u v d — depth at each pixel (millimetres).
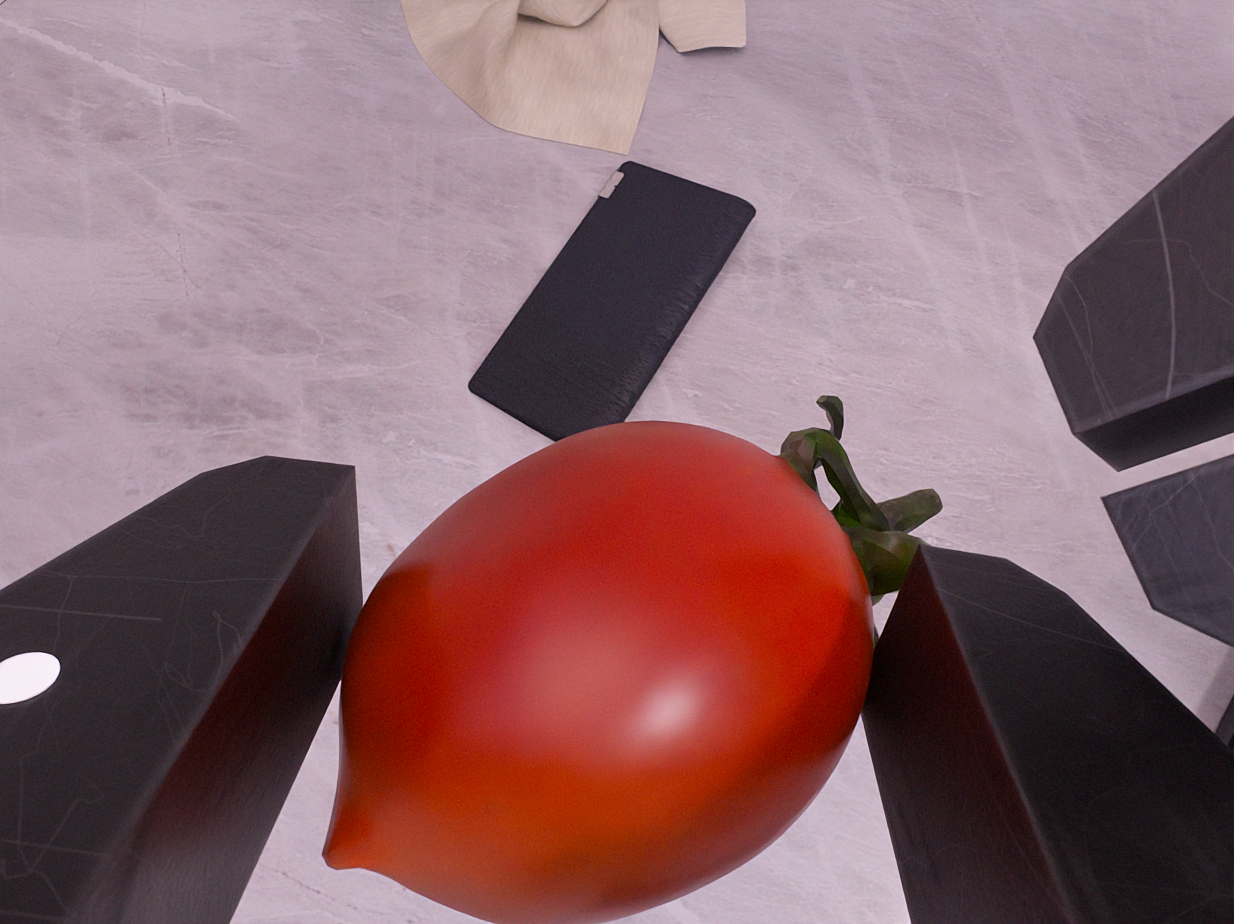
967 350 500
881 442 482
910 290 512
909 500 124
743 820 83
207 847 66
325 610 88
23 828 53
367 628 88
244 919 404
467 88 549
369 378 492
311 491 87
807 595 86
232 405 486
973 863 71
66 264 514
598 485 88
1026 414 488
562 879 78
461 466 476
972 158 542
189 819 62
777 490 94
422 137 544
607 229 513
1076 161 542
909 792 86
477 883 79
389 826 80
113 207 527
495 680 76
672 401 489
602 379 471
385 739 81
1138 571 68
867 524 117
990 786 70
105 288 509
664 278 491
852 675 90
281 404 487
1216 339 67
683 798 77
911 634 91
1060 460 479
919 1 582
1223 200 68
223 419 483
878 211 529
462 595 81
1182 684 441
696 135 546
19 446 478
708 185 535
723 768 79
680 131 547
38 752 58
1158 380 69
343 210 527
